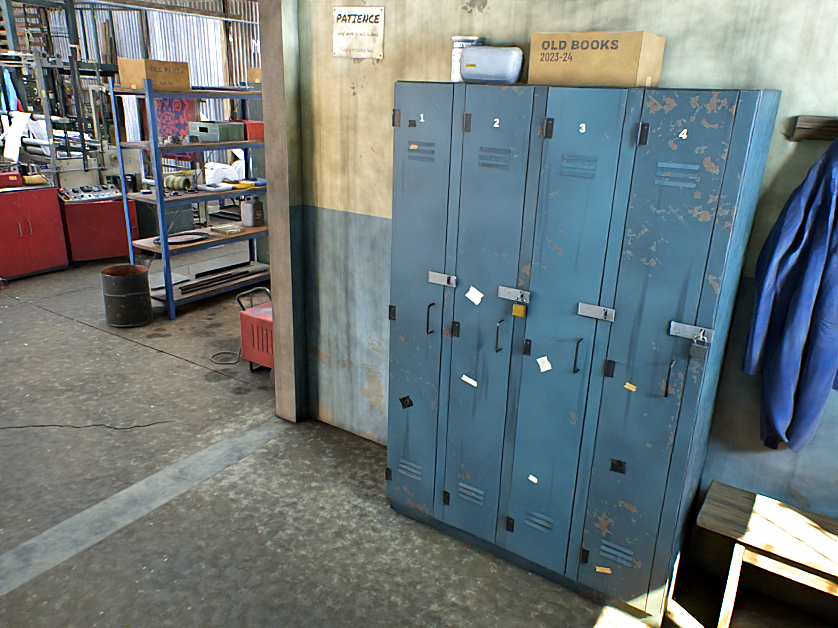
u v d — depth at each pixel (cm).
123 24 1061.4
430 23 265.4
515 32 247.2
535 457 236.8
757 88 209.3
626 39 200.0
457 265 234.1
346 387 345.8
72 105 1169.7
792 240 204.8
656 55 213.4
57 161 616.2
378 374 330.8
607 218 199.9
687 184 184.9
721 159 178.8
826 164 196.2
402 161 235.8
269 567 253.9
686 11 214.6
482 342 236.7
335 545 266.8
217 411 370.1
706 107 177.6
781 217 205.9
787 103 206.0
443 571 254.7
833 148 193.4
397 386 264.9
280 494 298.2
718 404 241.0
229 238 537.0
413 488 274.6
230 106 965.7
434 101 222.4
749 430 237.4
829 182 194.1
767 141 203.5
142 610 232.4
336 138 306.9
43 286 573.9
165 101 771.3
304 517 283.1
